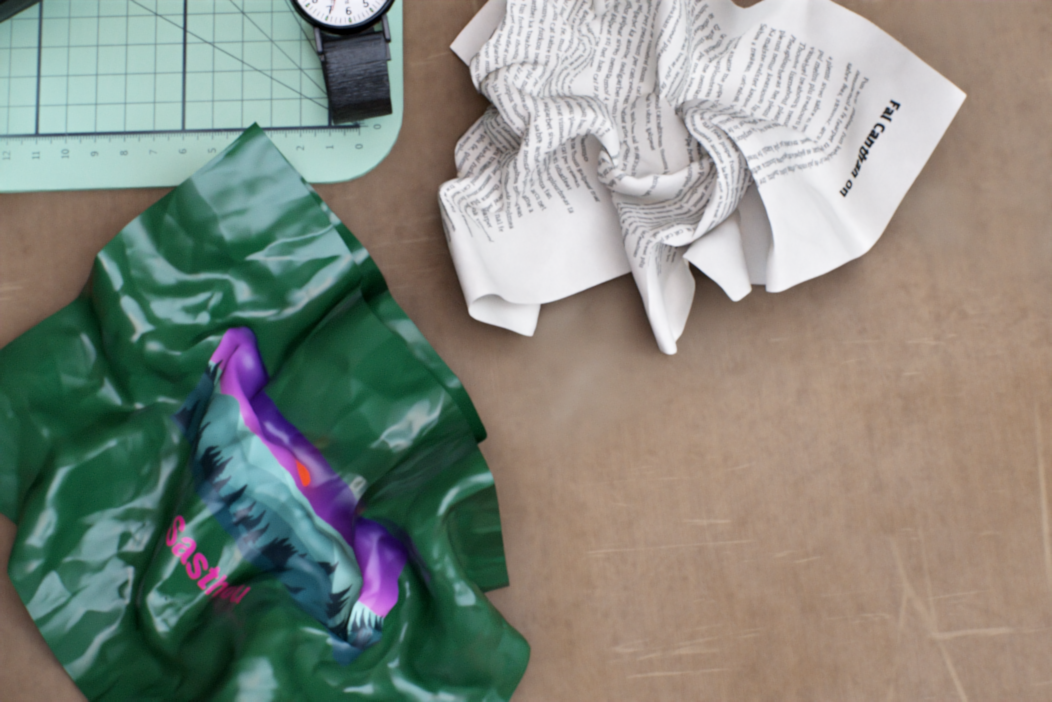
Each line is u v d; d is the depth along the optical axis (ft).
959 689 2.749
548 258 2.829
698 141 2.847
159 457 2.804
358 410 2.787
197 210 2.807
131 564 2.782
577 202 2.857
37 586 2.735
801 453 2.823
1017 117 2.930
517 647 2.705
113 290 2.783
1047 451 2.821
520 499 2.812
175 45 2.956
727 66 2.944
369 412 2.788
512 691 2.732
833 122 2.919
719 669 2.758
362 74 2.767
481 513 2.674
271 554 2.737
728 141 2.766
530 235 2.843
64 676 2.762
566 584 2.785
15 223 2.906
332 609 2.710
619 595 2.781
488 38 2.952
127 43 2.957
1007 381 2.844
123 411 2.819
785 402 2.839
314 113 2.931
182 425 2.823
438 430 2.779
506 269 2.812
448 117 2.937
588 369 2.852
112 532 2.780
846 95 2.904
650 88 2.926
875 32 2.864
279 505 2.731
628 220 2.795
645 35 2.901
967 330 2.860
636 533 2.800
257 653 2.613
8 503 2.798
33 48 2.957
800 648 2.763
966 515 2.802
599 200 2.874
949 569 2.786
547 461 2.823
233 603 2.679
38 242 2.899
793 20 2.916
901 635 2.766
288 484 2.733
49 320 2.838
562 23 2.865
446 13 2.972
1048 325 2.861
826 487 2.812
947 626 2.768
